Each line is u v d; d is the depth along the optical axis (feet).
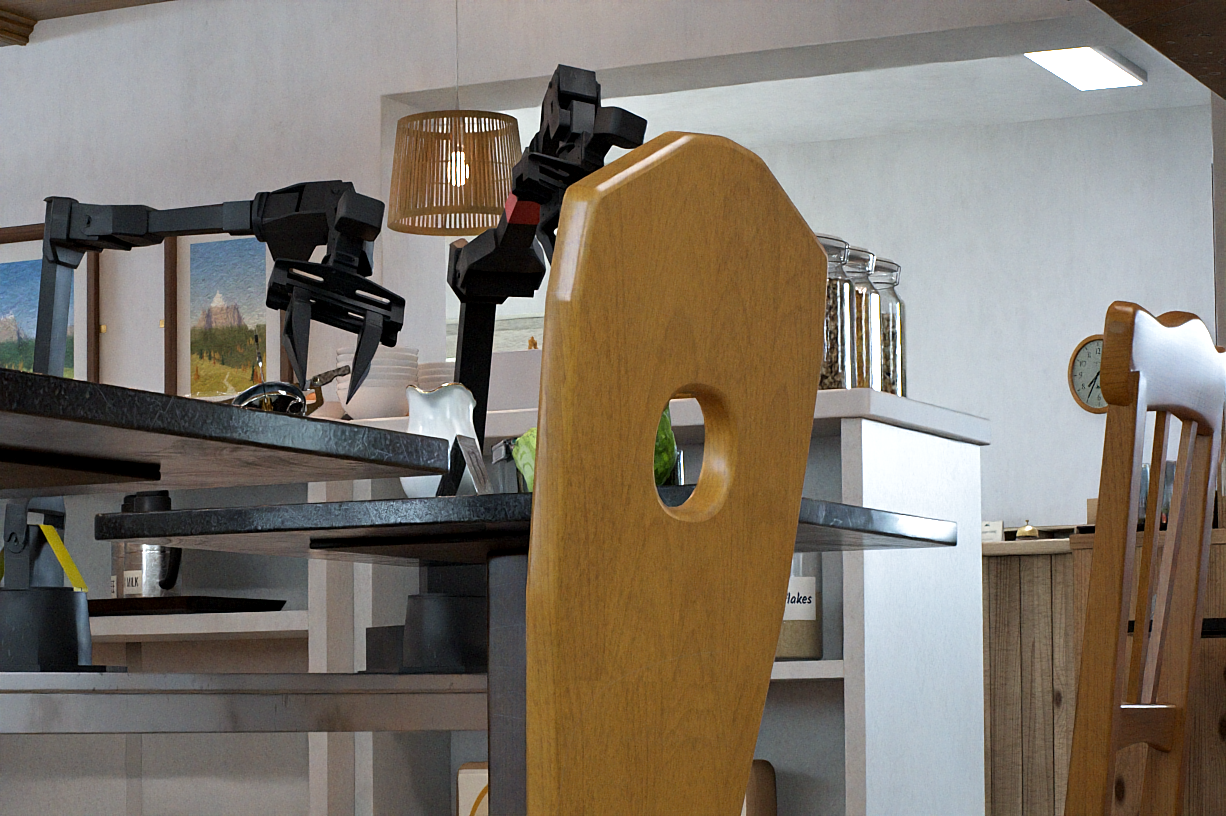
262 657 21.169
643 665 6.389
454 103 34.452
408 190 30.408
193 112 35.161
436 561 12.202
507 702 10.965
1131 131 44.697
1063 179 45.175
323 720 11.797
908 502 18.709
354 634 19.640
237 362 34.711
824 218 46.983
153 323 35.315
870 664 18.062
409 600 12.954
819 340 6.857
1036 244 45.342
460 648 12.777
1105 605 9.544
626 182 6.135
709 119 45.344
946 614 19.265
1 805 22.180
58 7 35.604
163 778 21.521
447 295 50.078
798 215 6.720
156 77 35.423
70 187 35.945
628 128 11.345
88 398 6.608
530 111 44.689
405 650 12.963
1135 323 9.458
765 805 18.680
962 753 19.467
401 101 34.317
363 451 7.632
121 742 21.700
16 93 36.372
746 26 31.915
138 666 21.655
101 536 10.632
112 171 35.668
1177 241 44.308
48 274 12.052
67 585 21.971
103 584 21.822
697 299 6.407
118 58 35.688
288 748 21.043
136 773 21.630
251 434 7.179
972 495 19.771
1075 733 9.594
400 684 11.957
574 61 32.859
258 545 11.039
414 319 34.505
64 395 6.532
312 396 21.142
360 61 34.127
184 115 35.218
